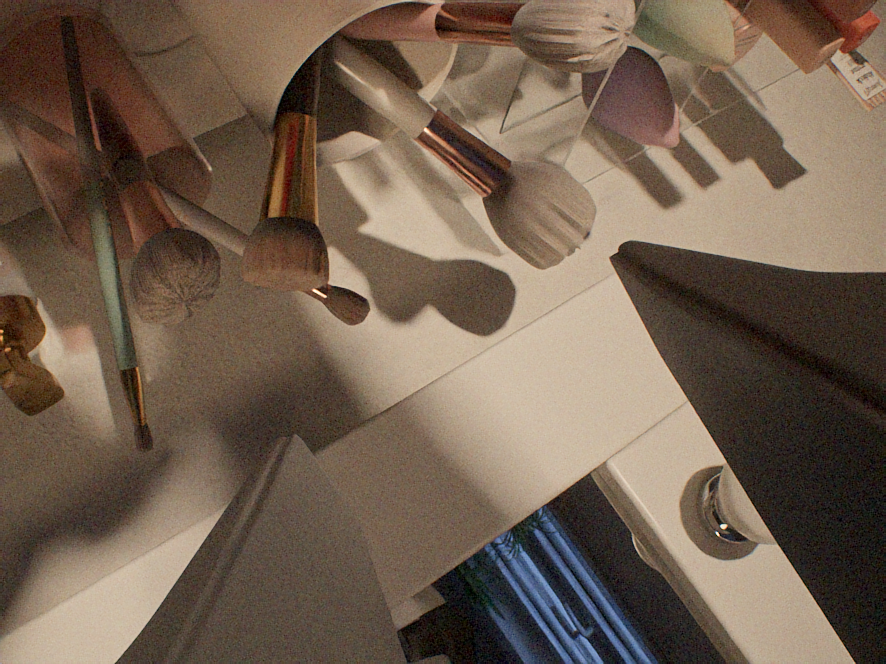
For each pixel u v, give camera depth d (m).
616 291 0.390
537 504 0.342
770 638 0.331
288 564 0.061
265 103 0.276
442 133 0.324
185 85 0.378
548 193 0.329
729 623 0.332
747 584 0.340
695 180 0.486
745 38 0.402
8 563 0.340
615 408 0.365
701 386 0.058
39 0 0.286
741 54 0.421
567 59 0.233
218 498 0.367
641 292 0.062
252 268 0.266
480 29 0.259
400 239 0.437
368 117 0.341
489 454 0.347
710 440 0.365
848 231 0.490
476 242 0.443
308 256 0.268
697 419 0.369
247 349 0.398
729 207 0.481
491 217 0.343
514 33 0.247
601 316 0.383
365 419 0.393
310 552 0.065
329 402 0.394
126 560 0.349
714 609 0.334
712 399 0.057
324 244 0.277
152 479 0.366
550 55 0.237
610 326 0.382
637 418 0.364
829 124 0.527
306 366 0.399
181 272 0.204
